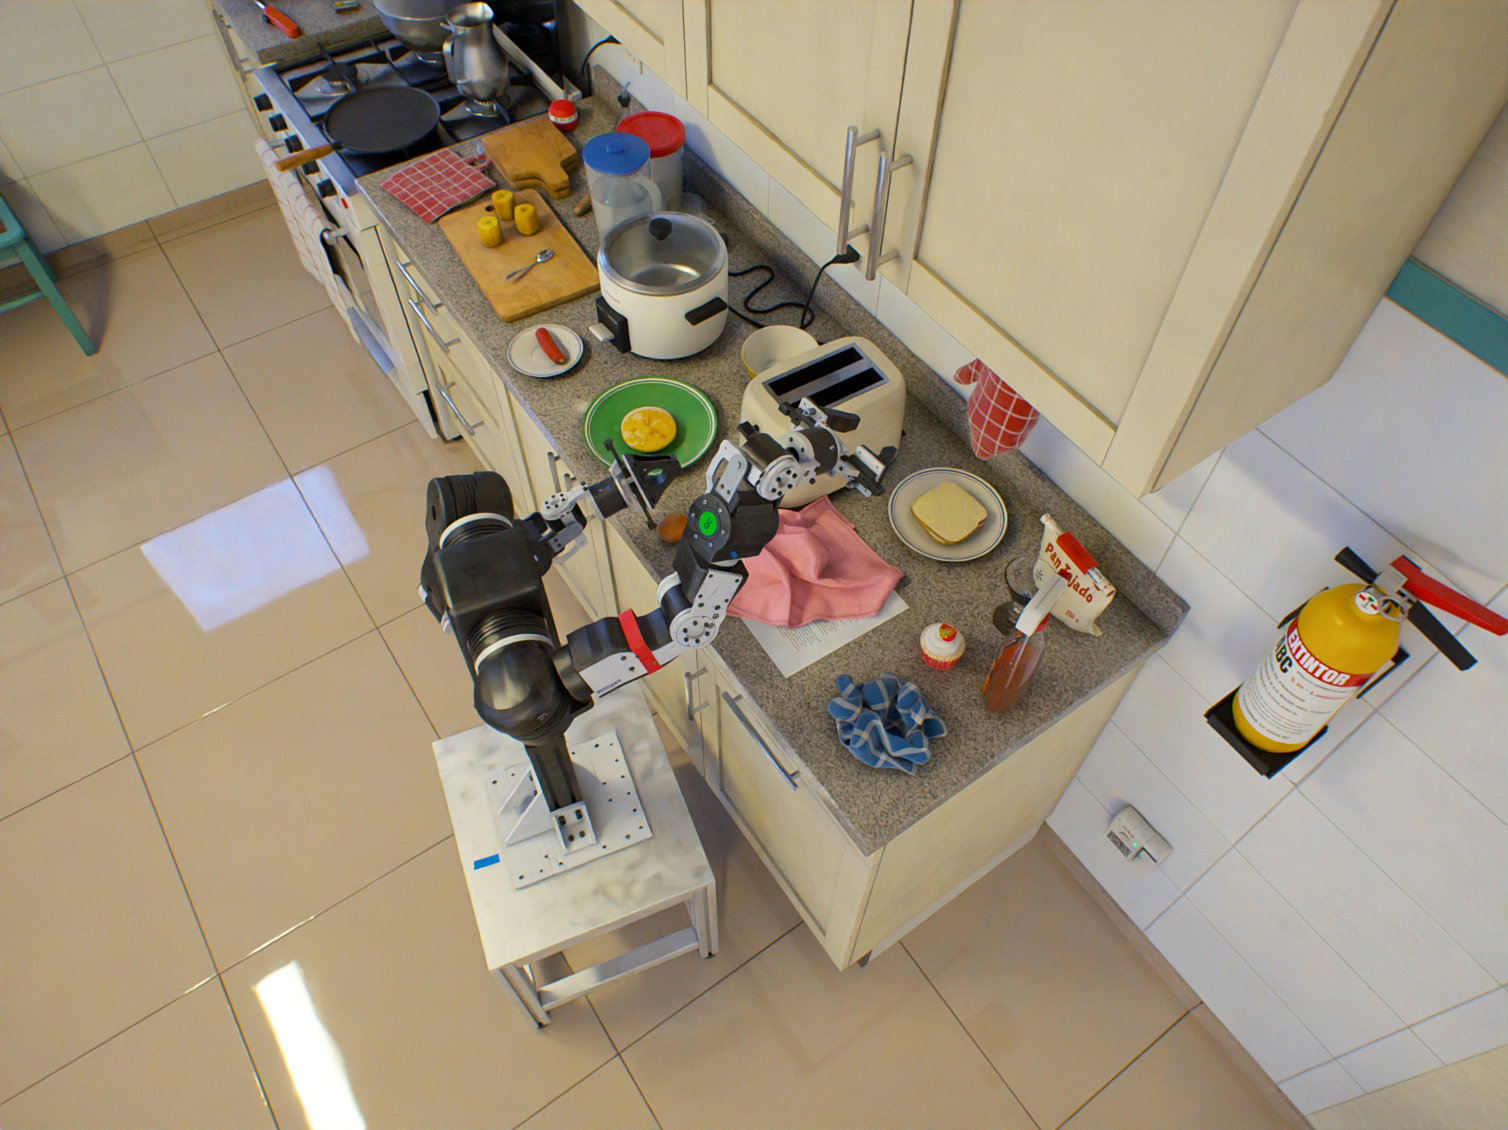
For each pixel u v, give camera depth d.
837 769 1.528
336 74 2.568
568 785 1.813
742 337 2.045
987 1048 2.151
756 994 2.201
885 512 1.803
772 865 2.190
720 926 2.280
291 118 2.503
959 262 1.198
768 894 2.322
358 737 2.519
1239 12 0.787
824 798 1.524
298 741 2.510
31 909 2.271
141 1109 2.055
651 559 1.736
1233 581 1.521
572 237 2.208
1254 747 1.469
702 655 1.878
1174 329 0.971
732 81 1.421
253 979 2.198
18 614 2.697
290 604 2.731
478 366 2.325
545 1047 2.134
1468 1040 1.556
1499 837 1.338
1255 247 0.860
